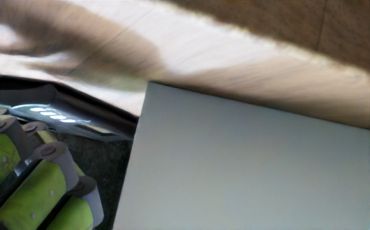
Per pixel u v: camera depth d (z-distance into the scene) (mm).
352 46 173
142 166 245
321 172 238
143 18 166
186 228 239
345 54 172
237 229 238
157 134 246
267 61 179
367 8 175
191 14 159
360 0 174
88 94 322
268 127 243
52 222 244
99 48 213
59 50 232
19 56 262
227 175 241
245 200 239
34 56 255
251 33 164
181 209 241
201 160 243
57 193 242
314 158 239
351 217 234
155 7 157
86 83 290
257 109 244
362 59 173
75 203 254
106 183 499
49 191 237
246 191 240
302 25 168
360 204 235
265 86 211
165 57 204
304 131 241
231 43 170
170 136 246
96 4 164
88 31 194
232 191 240
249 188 240
